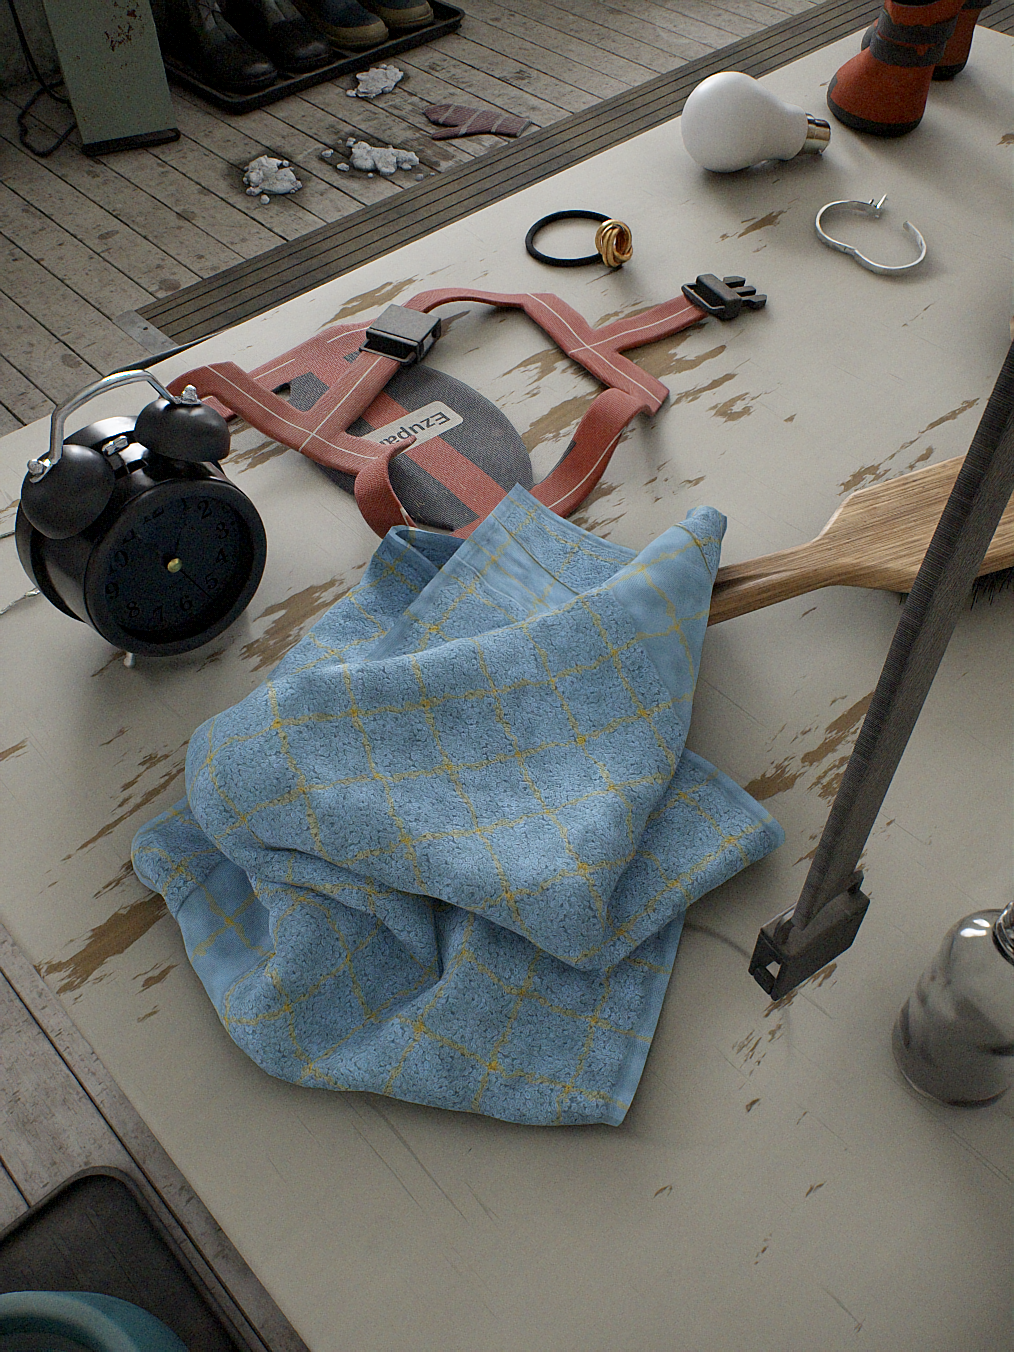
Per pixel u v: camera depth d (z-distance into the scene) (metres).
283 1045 0.386
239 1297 0.935
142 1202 0.969
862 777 0.270
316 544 0.564
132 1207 0.975
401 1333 0.347
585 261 0.719
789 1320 0.348
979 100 0.862
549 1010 0.400
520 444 0.605
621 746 0.446
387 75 2.343
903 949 0.425
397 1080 0.377
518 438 0.609
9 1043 1.073
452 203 2.038
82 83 2.055
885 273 0.710
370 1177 0.375
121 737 0.490
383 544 0.526
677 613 0.463
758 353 0.661
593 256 0.721
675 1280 0.355
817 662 0.513
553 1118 0.377
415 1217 0.367
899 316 0.684
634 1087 0.383
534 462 0.602
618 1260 0.359
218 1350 0.907
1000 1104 0.388
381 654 0.460
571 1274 0.356
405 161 2.130
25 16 2.303
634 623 0.460
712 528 0.493
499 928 0.410
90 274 1.910
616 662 0.458
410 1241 0.363
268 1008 0.382
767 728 0.490
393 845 0.399
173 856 0.429
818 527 0.569
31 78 2.378
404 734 0.427
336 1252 0.361
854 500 0.533
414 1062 0.378
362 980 0.407
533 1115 0.378
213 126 2.242
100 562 0.450
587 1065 0.387
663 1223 0.366
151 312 1.830
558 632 0.467
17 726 0.495
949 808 0.464
